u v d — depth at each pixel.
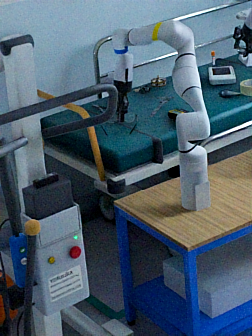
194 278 2.526
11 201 2.344
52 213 2.143
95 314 3.081
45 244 2.145
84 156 3.137
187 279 2.528
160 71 3.903
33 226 1.984
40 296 2.208
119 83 3.149
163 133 3.090
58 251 2.183
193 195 2.673
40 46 3.463
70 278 2.233
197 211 2.686
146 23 3.775
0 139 2.308
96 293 3.215
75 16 3.530
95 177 3.068
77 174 3.763
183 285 2.838
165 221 2.642
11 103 2.102
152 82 3.612
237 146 3.795
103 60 3.682
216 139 3.166
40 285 2.186
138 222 2.705
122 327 2.652
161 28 2.879
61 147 3.291
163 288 2.935
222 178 2.902
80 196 3.808
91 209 3.864
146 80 3.865
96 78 3.559
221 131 3.247
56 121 3.316
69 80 3.598
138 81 3.837
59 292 2.222
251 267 2.825
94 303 3.149
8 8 3.324
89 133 2.925
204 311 2.764
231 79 3.540
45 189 2.115
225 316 2.741
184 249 2.493
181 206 2.730
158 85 3.604
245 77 3.617
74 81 3.616
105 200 3.706
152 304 2.847
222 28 4.075
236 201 2.727
